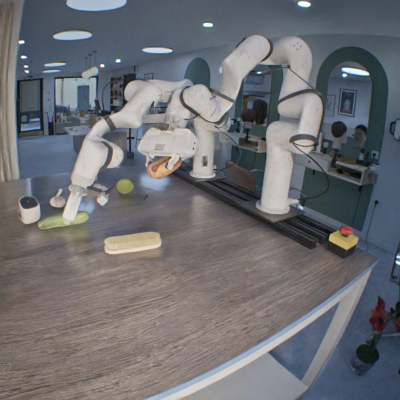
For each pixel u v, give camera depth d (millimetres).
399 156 2313
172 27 3248
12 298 493
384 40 2096
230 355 431
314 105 771
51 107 8859
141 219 922
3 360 341
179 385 370
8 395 281
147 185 1265
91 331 454
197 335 473
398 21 1569
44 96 8564
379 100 2356
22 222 827
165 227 878
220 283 625
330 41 2669
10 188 1129
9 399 275
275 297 583
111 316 499
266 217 908
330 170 2814
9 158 1354
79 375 359
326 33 2659
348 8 1710
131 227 862
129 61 6720
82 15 2441
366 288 1972
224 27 3127
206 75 4776
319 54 2850
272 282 635
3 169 1348
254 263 711
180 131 784
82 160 751
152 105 782
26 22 2256
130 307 529
